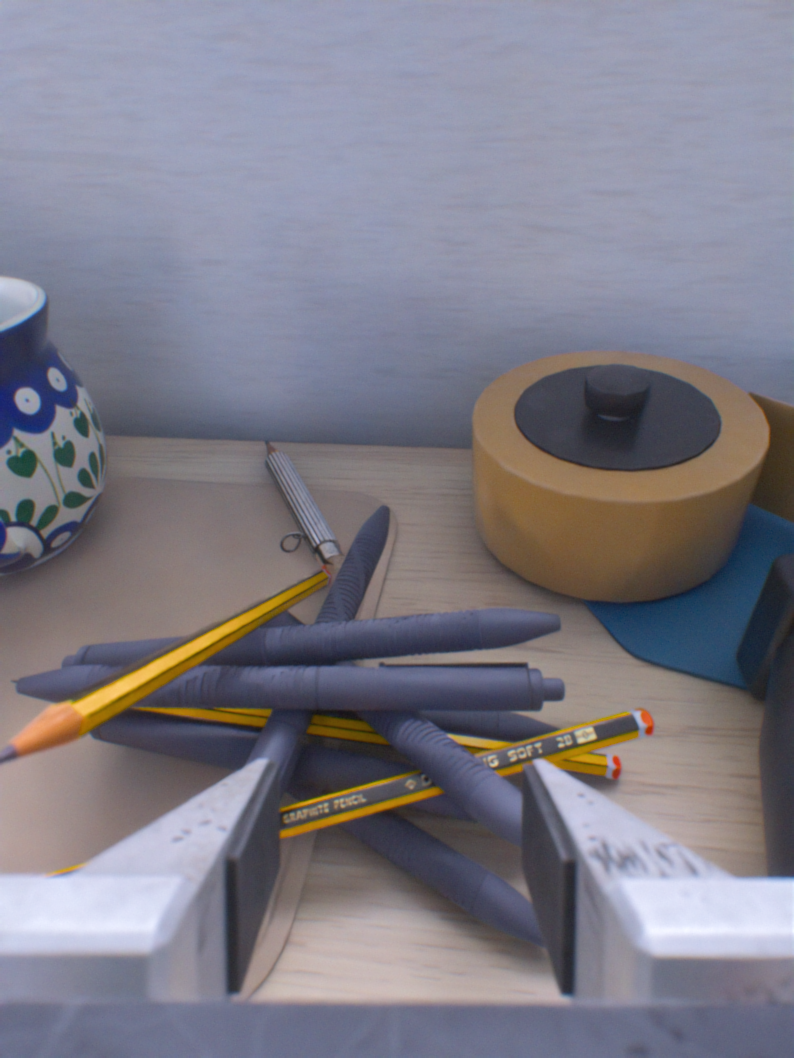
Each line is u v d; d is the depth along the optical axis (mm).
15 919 70
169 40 266
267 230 307
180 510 305
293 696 167
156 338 348
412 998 151
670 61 251
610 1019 59
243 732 181
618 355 285
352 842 180
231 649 181
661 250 292
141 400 372
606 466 224
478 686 166
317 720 184
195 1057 55
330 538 265
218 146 288
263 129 282
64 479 252
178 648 140
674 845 93
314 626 180
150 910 72
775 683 179
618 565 229
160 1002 60
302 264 315
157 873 86
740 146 265
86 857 178
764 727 172
